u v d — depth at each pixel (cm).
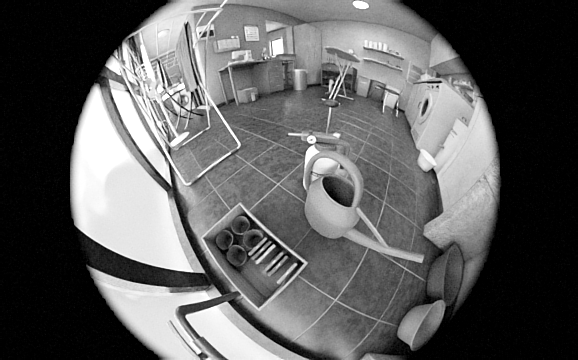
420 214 39.4
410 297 15.6
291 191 56.7
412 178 55.6
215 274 33.5
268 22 107.8
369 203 49.1
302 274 34.3
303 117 111.4
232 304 24.5
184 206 53.6
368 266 32.1
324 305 25.7
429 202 41.9
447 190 29.0
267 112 127.9
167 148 98.9
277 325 21.5
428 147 66.0
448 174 30.2
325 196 31.8
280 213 50.1
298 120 106.7
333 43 170.1
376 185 55.1
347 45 153.8
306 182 45.9
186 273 22.1
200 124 138.3
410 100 113.6
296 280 33.0
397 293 20.2
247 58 135.8
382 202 48.5
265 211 51.0
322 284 31.1
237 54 118.7
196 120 160.5
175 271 18.5
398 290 20.9
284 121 106.5
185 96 217.8
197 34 53.2
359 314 20.1
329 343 13.6
